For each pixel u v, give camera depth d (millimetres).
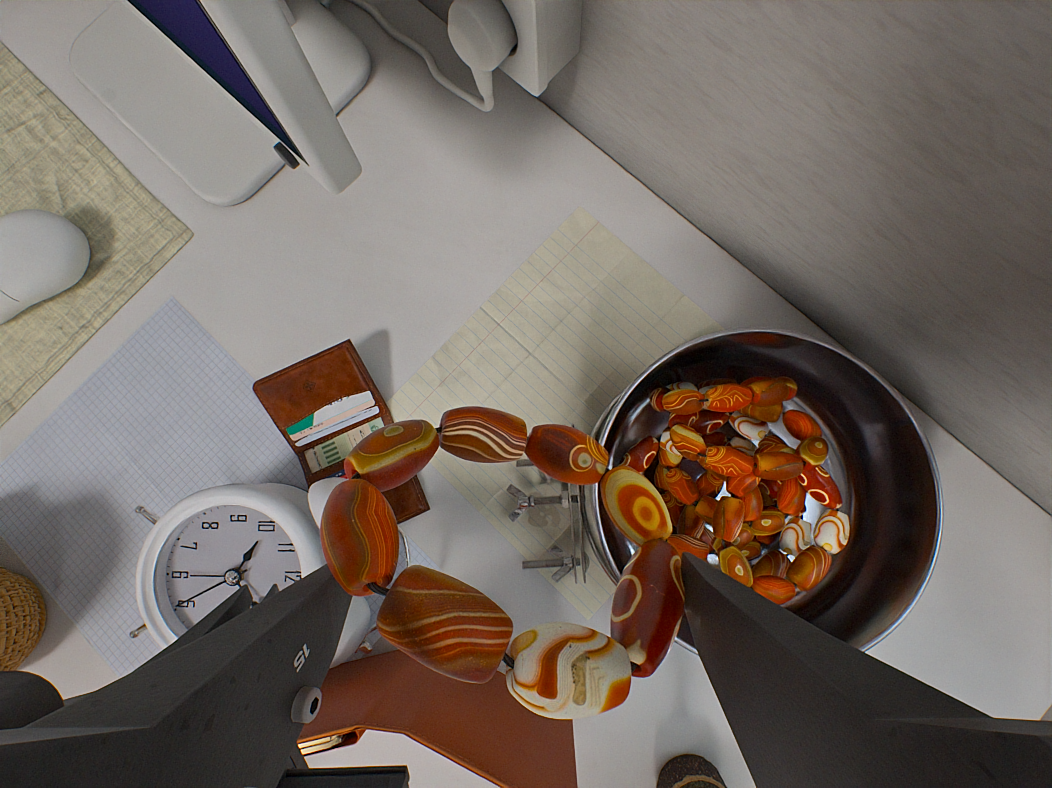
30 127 412
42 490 370
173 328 382
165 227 393
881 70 200
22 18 428
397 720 239
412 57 403
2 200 404
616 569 271
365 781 169
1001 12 161
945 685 321
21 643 329
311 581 104
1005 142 188
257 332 378
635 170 374
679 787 298
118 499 366
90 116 411
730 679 97
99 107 412
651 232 372
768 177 285
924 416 344
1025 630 323
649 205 375
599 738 327
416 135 393
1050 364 246
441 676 294
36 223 362
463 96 368
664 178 356
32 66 421
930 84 191
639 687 330
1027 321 237
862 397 300
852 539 327
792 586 277
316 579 104
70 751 53
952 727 54
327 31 397
